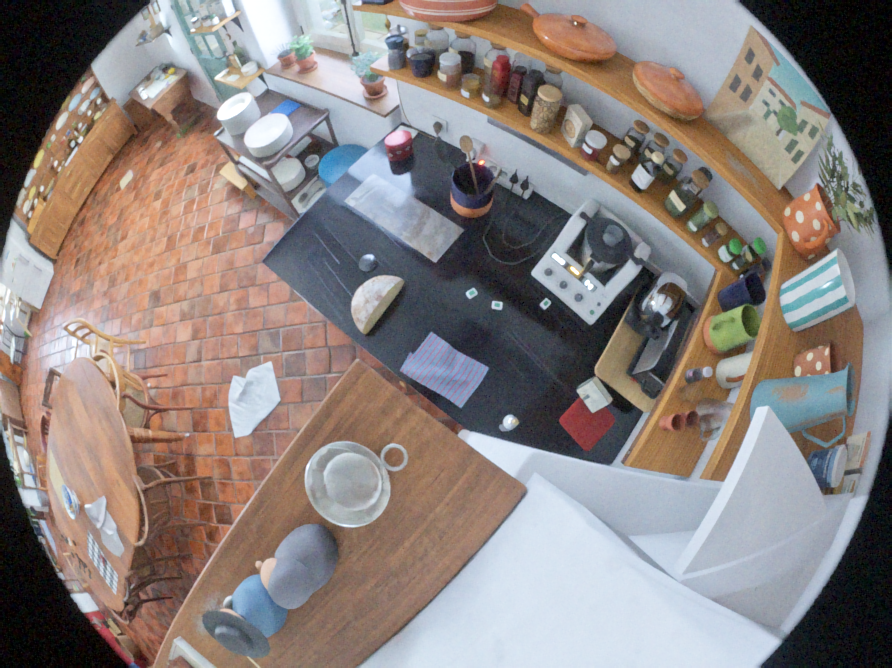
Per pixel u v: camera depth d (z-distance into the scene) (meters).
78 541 1.181
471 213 1.446
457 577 0.330
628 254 1.161
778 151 0.505
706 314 0.857
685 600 0.149
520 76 0.880
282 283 2.357
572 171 1.271
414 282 1.425
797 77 0.211
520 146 1.325
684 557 0.243
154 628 1.686
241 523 0.339
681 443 0.788
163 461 2.095
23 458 1.546
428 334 1.383
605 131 0.983
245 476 2.094
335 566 0.320
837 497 0.254
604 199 1.289
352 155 1.886
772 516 0.231
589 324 1.388
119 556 1.221
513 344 1.374
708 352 0.835
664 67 0.585
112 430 1.397
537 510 0.308
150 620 1.712
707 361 0.830
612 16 0.570
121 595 1.135
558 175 1.343
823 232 0.409
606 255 1.172
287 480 0.350
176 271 2.399
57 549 1.615
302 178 1.978
